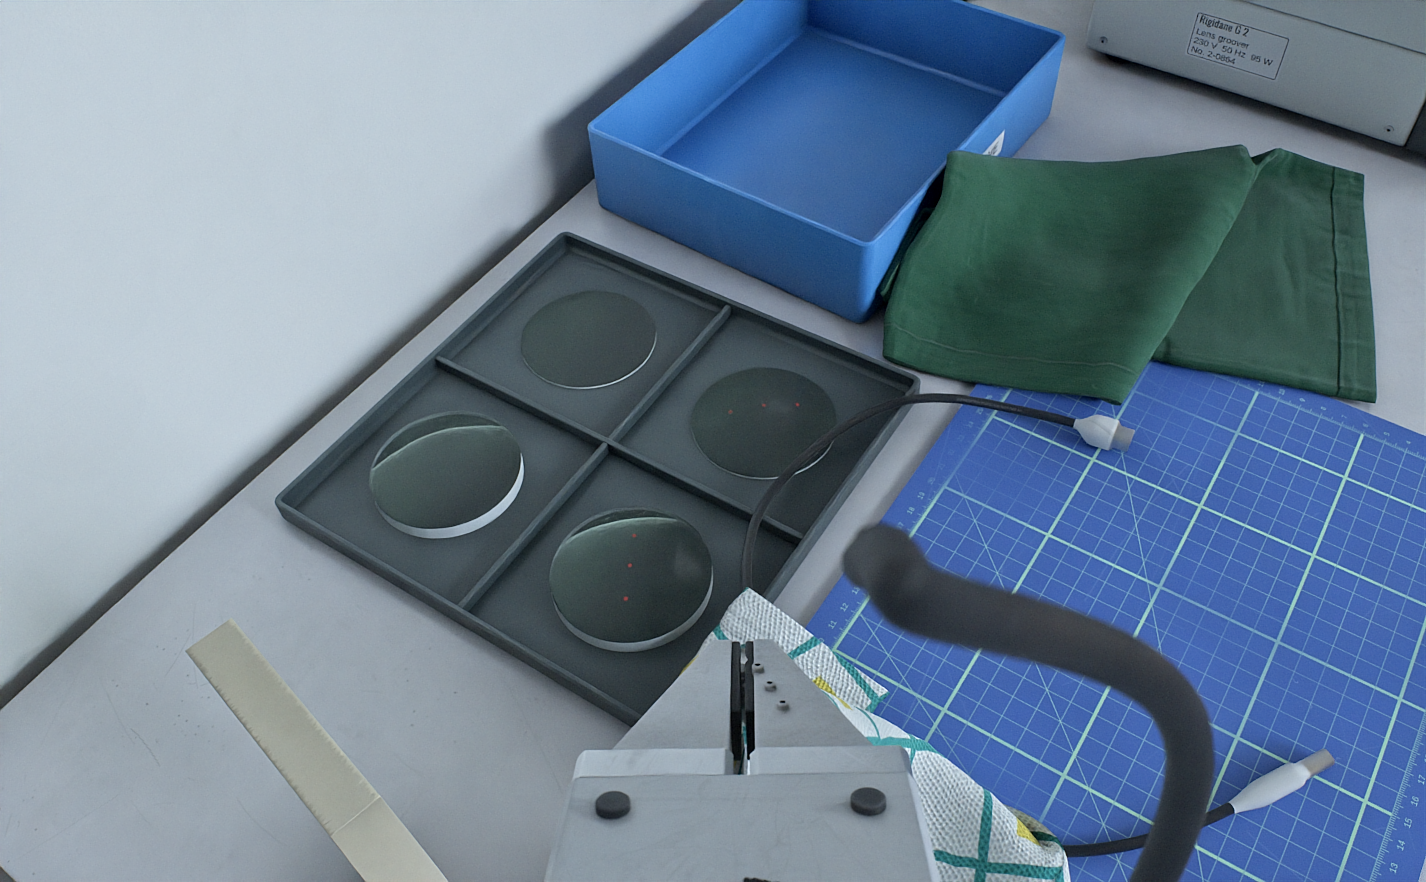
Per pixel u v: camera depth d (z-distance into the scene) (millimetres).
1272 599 489
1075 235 619
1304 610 485
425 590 498
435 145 590
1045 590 497
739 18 710
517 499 539
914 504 528
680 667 479
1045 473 536
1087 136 698
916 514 525
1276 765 442
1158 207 621
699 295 614
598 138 633
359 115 539
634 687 475
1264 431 546
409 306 624
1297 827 427
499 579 511
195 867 438
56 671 495
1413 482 523
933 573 72
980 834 402
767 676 259
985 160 607
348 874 435
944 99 722
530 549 520
